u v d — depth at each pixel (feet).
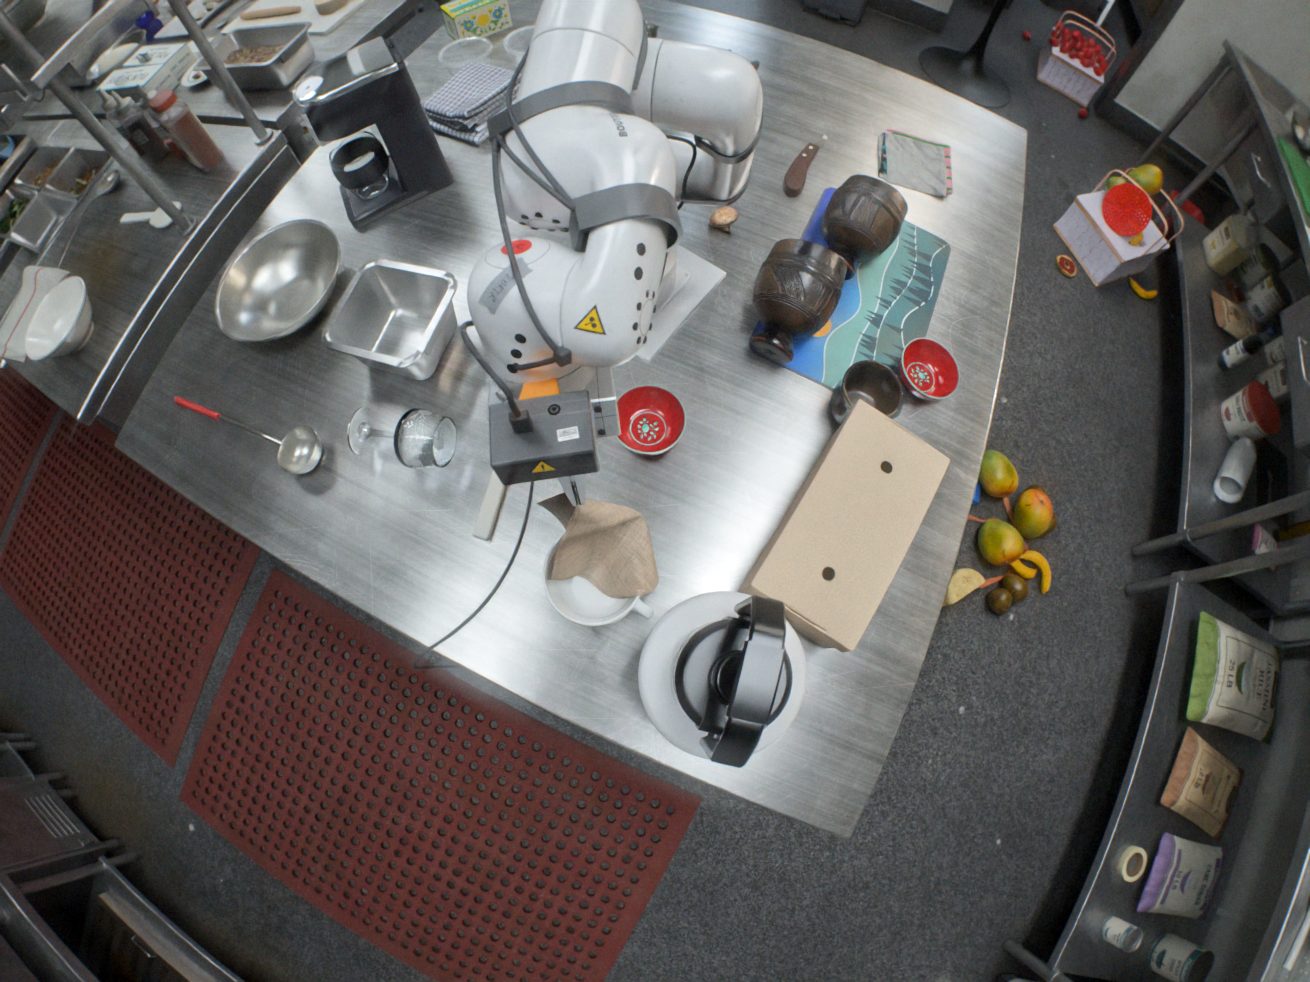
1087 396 5.601
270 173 3.254
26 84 1.449
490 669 2.391
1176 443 5.433
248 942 4.482
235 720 5.062
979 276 2.789
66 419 6.014
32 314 2.826
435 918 4.590
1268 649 3.693
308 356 2.786
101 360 2.739
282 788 4.864
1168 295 5.961
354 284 2.497
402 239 2.942
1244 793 3.639
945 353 2.536
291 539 2.553
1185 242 5.216
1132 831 3.707
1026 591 4.893
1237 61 3.641
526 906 4.615
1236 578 4.214
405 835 4.756
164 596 5.351
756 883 4.606
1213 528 3.918
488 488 2.528
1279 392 4.234
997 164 3.015
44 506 5.695
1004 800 4.646
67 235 3.090
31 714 5.066
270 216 3.066
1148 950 3.368
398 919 4.553
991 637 5.033
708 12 3.433
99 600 5.363
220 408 2.742
